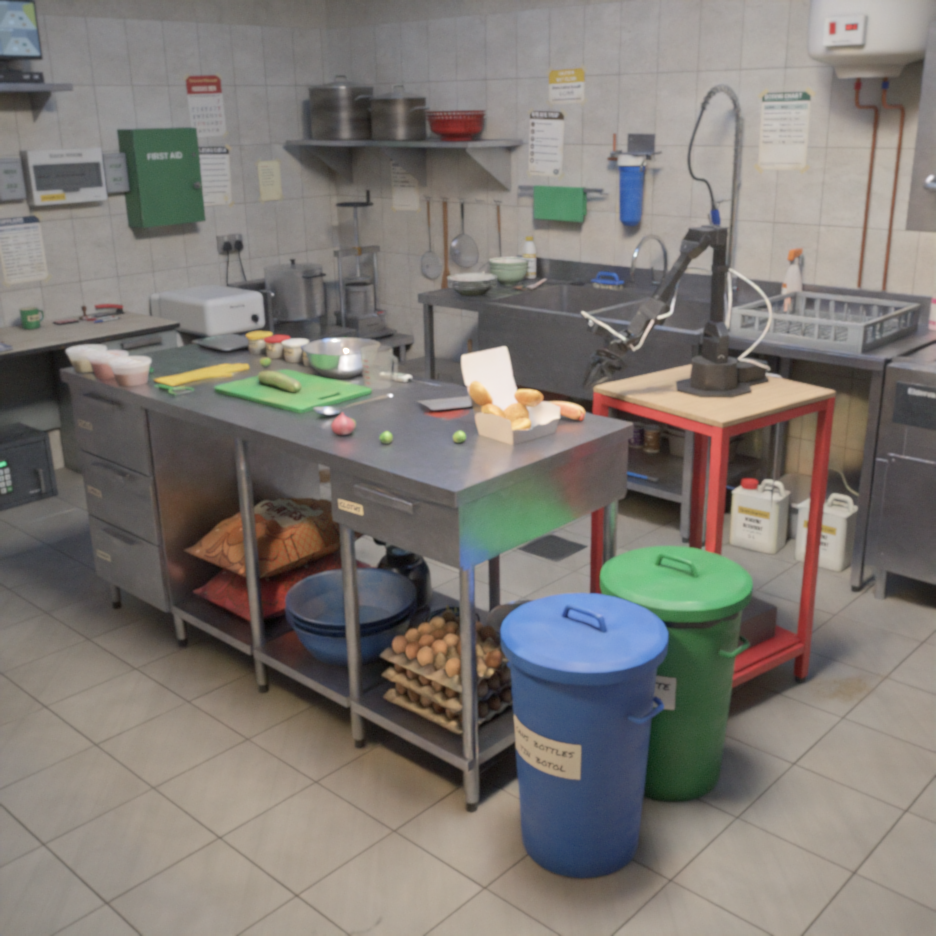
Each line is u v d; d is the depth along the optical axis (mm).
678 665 2519
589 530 4390
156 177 5167
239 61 5531
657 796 2672
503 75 5137
